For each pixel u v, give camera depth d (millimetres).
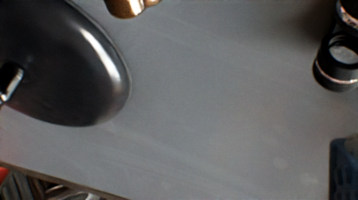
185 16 399
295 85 414
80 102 489
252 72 420
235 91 444
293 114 440
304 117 438
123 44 449
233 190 566
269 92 430
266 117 455
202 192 592
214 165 542
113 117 510
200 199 606
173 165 570
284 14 365
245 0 368
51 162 669
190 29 408
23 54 460
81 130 582
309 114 433
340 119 425
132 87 490
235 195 572
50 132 611
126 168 612
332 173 105
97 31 436
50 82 478
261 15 373
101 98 474
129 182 636
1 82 467
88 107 491
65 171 675
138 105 509
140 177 617
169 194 623
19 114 604
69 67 453
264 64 408
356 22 310
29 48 451
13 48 459
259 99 441
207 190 585
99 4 422
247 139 489
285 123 453
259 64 410
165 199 637
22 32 439
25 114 546
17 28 437
